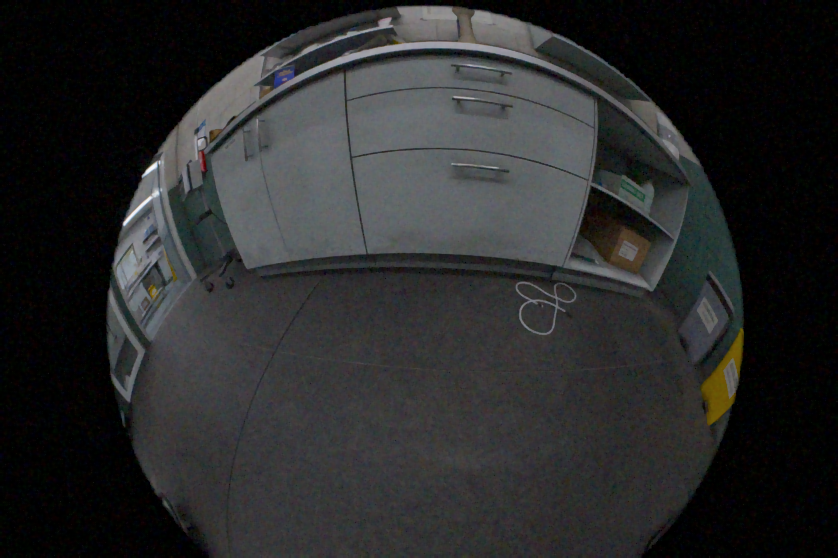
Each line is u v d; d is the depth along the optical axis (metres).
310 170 0.466
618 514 0.137
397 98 0.298
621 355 0.479
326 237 0.675
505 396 0.441
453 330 0.589
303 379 0.478
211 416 0.340
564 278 0.758
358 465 0.337
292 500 0.251
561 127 0.282
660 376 0.376
